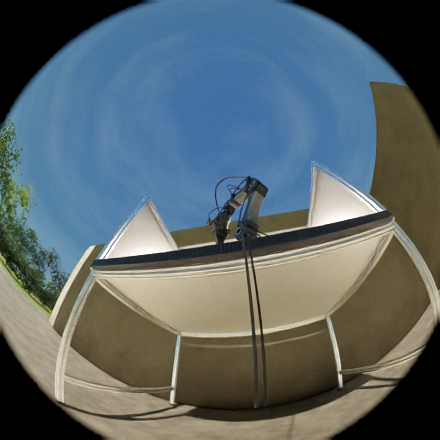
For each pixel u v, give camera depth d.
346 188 0.667
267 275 0.504
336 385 0.417
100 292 1.918
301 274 0.506
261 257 0.422
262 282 0.534
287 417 0.260
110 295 1.845
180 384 0.819
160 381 0.838
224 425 0.289
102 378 0.591
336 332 0.860
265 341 1.065
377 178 1.666
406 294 0.570
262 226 2.367
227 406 0.591
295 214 2.400
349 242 0.352
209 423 0.315
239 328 0.997
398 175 1.043
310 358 0.779
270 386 0.687
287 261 0.406
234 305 0.677
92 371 0.620
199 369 0.950
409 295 0.519
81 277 2.327
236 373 0.870
